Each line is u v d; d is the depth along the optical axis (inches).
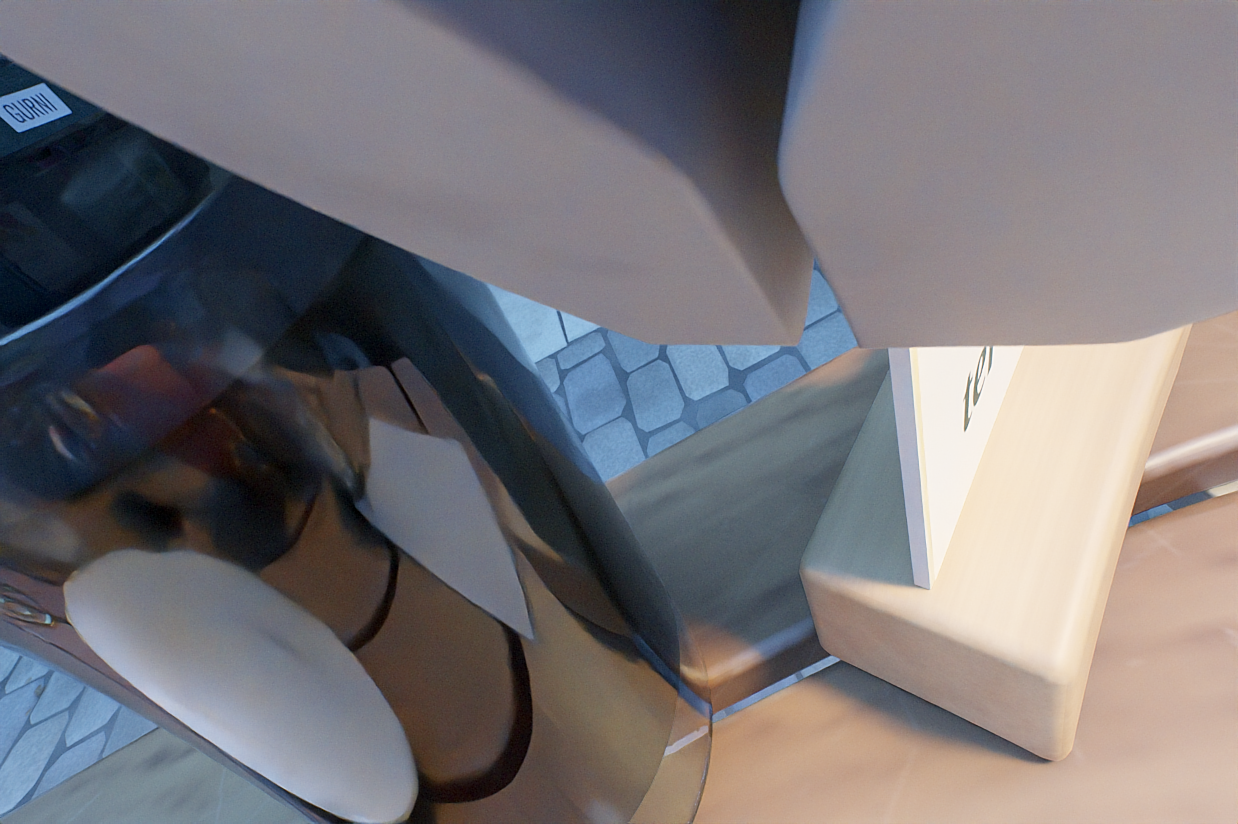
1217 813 4.26
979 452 4.56
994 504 4.45
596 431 50.47
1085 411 4.61
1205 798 4.30
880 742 4.93
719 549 6.35
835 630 4.97
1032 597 4.05
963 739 4.76
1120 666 4.72
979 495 4.53
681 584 6.29
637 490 7.16
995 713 4.43
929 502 3.80
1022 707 4.19
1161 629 4.77
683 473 7.06
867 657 4.96
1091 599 3.99
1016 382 4.92
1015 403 4.82
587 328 58.51
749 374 47.99
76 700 55.40
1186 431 5.47
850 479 4.96
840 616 4.78
